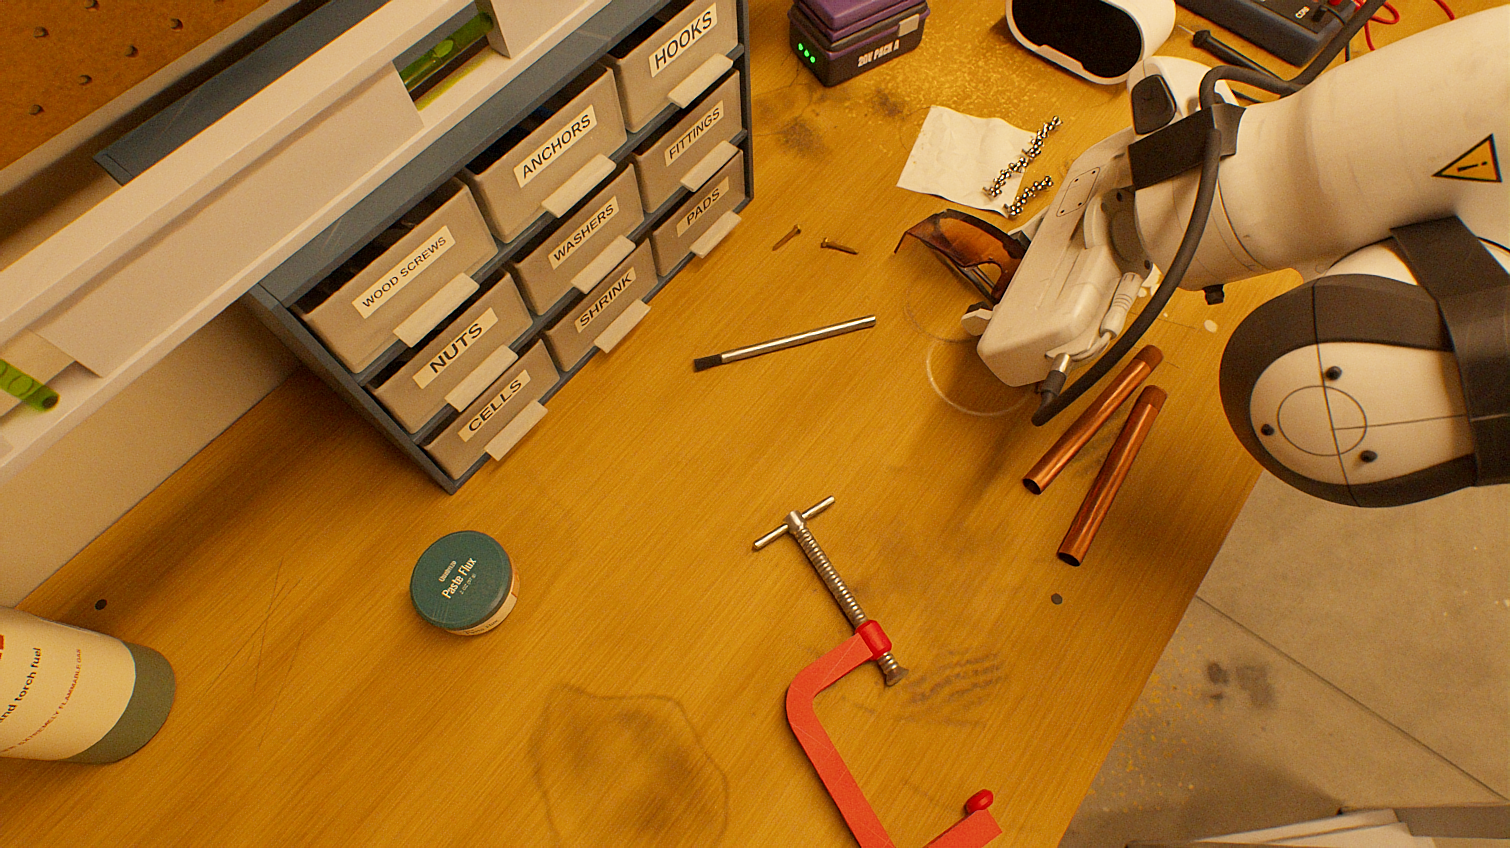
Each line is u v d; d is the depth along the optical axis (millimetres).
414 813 462
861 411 575
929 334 603
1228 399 358
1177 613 504
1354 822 1116
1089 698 482
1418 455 302
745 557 527
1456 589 1398
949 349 597
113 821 464
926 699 484
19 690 390
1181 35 747
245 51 452
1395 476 312
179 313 339
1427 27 744
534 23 409
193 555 537
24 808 469
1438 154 325
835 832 452
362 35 348
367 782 470
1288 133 371
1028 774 463
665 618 510
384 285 398
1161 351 574
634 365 597
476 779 470
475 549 496
